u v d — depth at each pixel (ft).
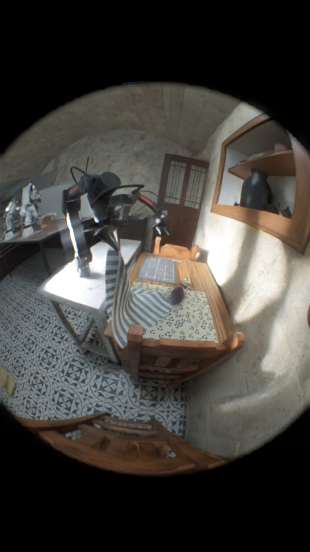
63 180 5.848
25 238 2.834
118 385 2.335
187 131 2.704
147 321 1.429
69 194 1.135
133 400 2.045
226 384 1.182
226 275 2.107
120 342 1.135
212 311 1.700
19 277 4.580
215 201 2.629
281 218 0.740
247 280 1.474
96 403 1.726
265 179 1.099
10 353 1.477
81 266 1.686
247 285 1.459
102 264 2.186
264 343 0.884
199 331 1.388
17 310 2.987
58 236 7.514
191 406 1.717
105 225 0.894
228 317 1.621
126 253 2.694
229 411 0.764
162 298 1.752
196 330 1.398
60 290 1.460
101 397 1.919
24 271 5.138
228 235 2.132
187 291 2.015
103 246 2.892
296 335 0.496
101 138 4.005
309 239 0.436
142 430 0.813
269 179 1.184
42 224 4.094
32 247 6.635
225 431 0.490
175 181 5.731
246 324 1.303
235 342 0.872
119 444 0.298
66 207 1.277
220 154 1.999
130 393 2.204
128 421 1.227
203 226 3.750
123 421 1.204
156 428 0.980
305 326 0.422
